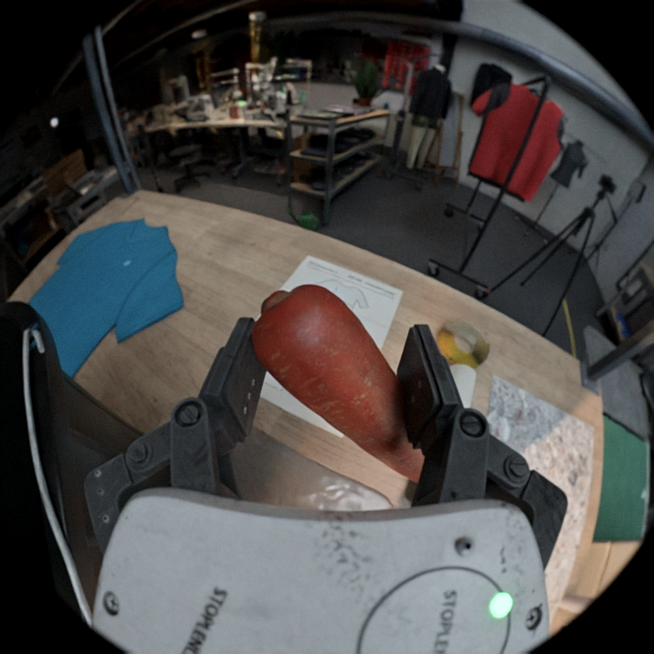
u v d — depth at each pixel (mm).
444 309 450
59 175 1059
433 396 68
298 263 493
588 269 2372
